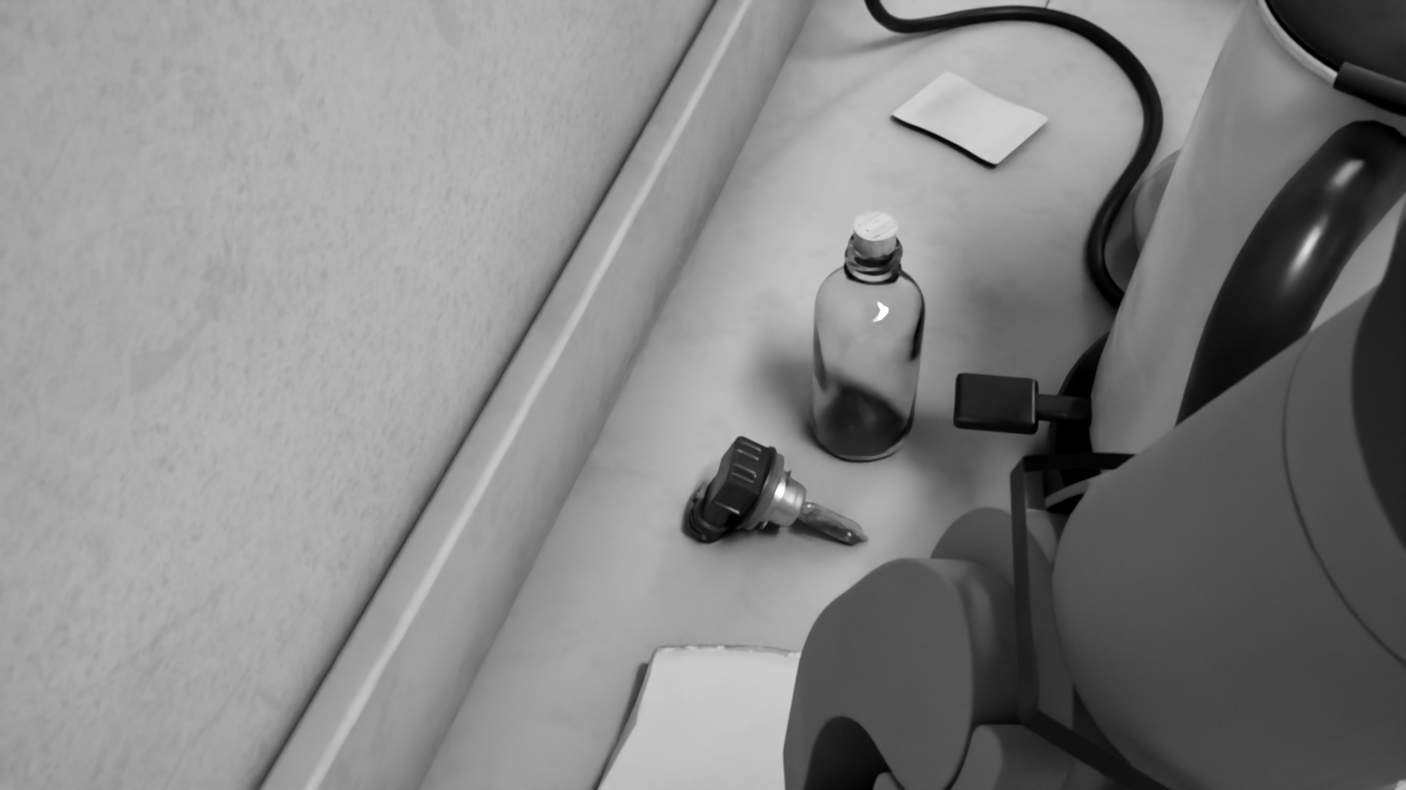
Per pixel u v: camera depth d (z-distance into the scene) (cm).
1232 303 41.4
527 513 57.2
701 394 65.2
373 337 46.3
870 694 32.8
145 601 38.0
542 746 54.2
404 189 46.2
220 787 43.5
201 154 36.3
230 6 36.3
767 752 50.5
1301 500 22.5
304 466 44.0
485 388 55.3
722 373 66.0
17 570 33.4
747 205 73.1
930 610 30.6
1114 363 56.8
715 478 59.7
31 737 35.1
